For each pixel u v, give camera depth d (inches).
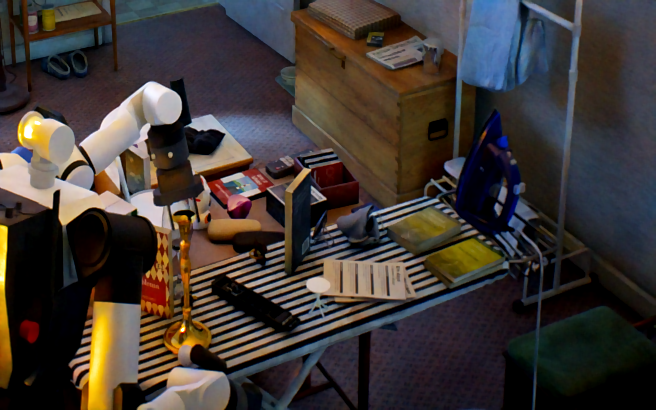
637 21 153.68
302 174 114.89
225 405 87.00
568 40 167.27
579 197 169.72
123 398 77.47
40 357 83.07
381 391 148.59
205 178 140.57
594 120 164.35
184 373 88.31
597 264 167.07
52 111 86.63
